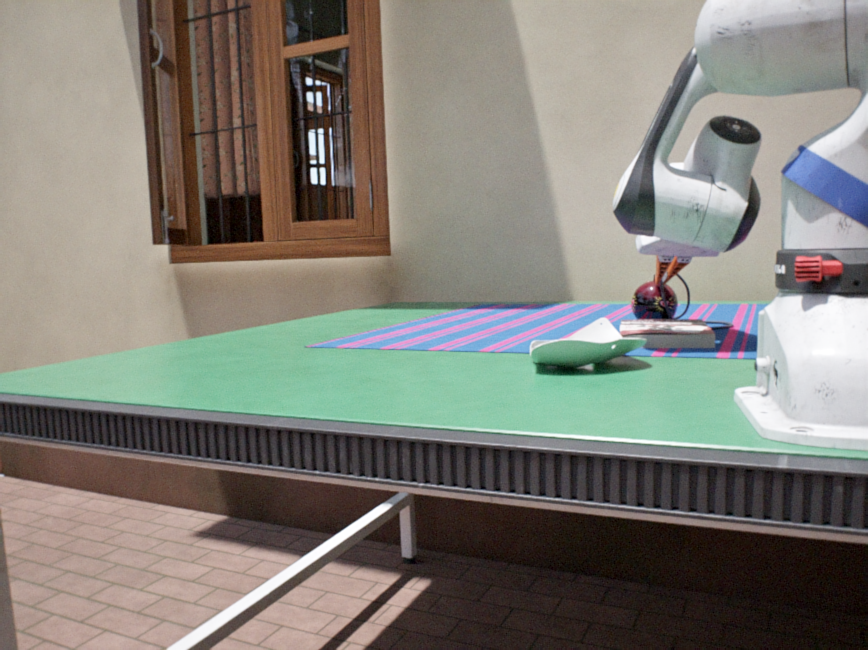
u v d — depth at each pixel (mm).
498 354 1037
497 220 2027
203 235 2734
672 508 532
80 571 2165
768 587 1819
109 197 2676
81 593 2019
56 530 2504
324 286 2301
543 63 1920
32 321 2952
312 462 664
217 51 2660
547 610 1842
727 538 1850
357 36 2163
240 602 1488
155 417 739
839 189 584
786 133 1688
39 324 2934
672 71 1783
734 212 932
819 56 592
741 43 617
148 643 1745
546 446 571
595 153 1889
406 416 679
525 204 1987
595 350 852
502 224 2022
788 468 493
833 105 1639
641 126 1831
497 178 2013
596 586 1959
